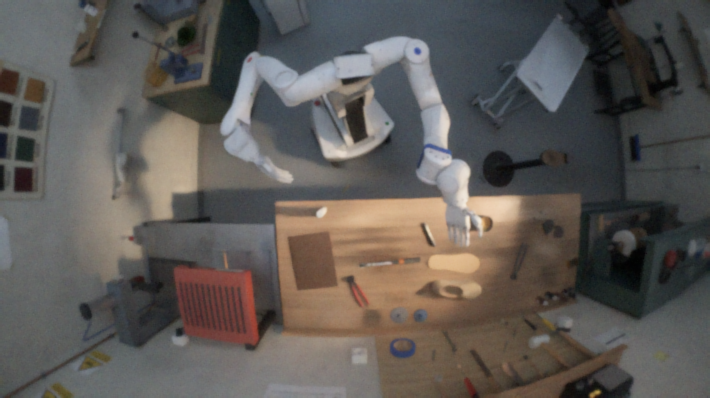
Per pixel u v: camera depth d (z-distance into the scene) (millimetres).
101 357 695
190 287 974
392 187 2177
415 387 789
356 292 1277
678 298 754
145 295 1319
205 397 683
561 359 705
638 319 797
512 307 1277
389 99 2177
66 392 391
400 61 917
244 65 962
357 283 1277
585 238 1311
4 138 391
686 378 264
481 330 1143
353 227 1277
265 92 2177
